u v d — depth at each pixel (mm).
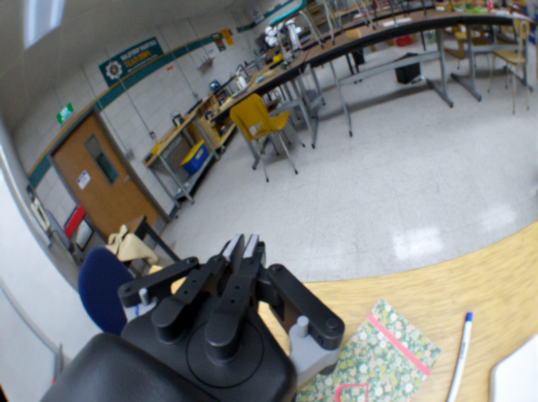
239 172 2546
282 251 1291
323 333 63
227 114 1915
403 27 937
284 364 53
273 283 98
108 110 1968
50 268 345
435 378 83
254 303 95
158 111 2851
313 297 83
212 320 61
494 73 893
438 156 992
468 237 593
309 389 130
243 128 1677
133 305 75
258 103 1455
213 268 106
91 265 547
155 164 2539
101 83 1814
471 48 773
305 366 57
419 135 1215
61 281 389
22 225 220
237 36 5532
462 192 737
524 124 433
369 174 1294
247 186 2165
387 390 95
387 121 1556
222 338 54
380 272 833
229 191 2339
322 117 2308
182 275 102
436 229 754
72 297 424
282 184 1815
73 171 1491
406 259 783
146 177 2556
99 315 473
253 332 67
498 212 493
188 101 3514
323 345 63
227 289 82
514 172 460
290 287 91
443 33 2296
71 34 833
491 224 507
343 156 1592
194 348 56
